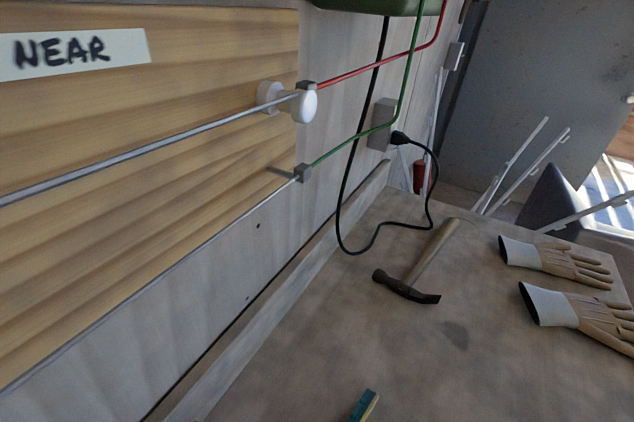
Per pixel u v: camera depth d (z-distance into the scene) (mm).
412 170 1584
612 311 584
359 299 587
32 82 142
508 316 580
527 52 2147
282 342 504
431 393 455
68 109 158
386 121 667
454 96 2535
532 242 775
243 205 325
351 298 588
